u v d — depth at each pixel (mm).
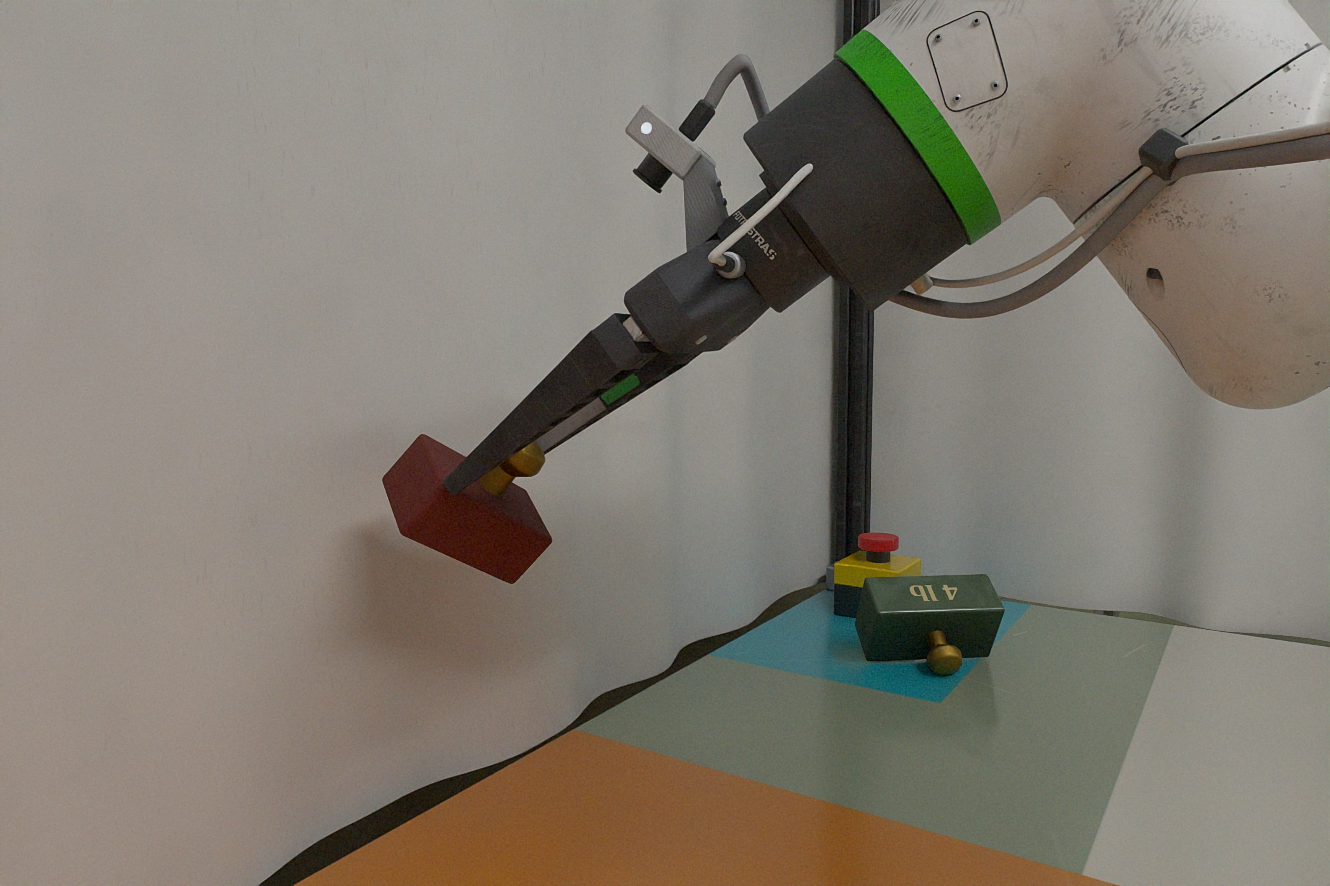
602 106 685
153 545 420
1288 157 285
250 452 465
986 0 352
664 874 486
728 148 835
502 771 605
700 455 846
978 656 805
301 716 506
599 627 727
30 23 363
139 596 415
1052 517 960
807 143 378
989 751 628
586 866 494
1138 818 539
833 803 559
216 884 457
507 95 588
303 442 497
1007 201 382
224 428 450
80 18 381
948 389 1015
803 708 703
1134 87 340
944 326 1009
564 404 411
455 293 569
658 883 478
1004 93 353
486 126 576
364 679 541
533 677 637
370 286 525
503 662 614
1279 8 336
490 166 580
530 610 631
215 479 446
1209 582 882
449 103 556
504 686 616
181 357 428
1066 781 584
